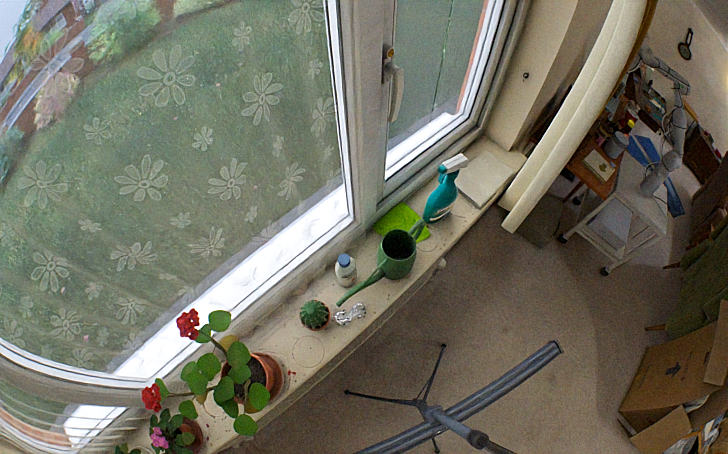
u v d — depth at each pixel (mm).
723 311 572
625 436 1045
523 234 1738
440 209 816
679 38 1389
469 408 790
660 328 1241
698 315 878
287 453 1191
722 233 878
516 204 875
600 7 706
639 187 1182
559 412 1222
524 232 1719
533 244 1723
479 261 1679
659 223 1072
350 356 1441
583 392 1256
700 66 1289
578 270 1624
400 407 1309
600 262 1642
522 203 847
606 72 421
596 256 1665
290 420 1277
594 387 1259
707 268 979
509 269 1648
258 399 472
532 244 1723
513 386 829
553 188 1937
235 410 470
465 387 1343
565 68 877
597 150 1127
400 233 763
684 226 1756
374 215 850
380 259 747
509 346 1432
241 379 512
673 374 862
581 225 1497
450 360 1416
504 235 1758
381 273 777
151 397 354
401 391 1349
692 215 1740
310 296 795
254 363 617
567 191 1925
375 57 400
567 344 1407
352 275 744
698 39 978
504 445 1172
